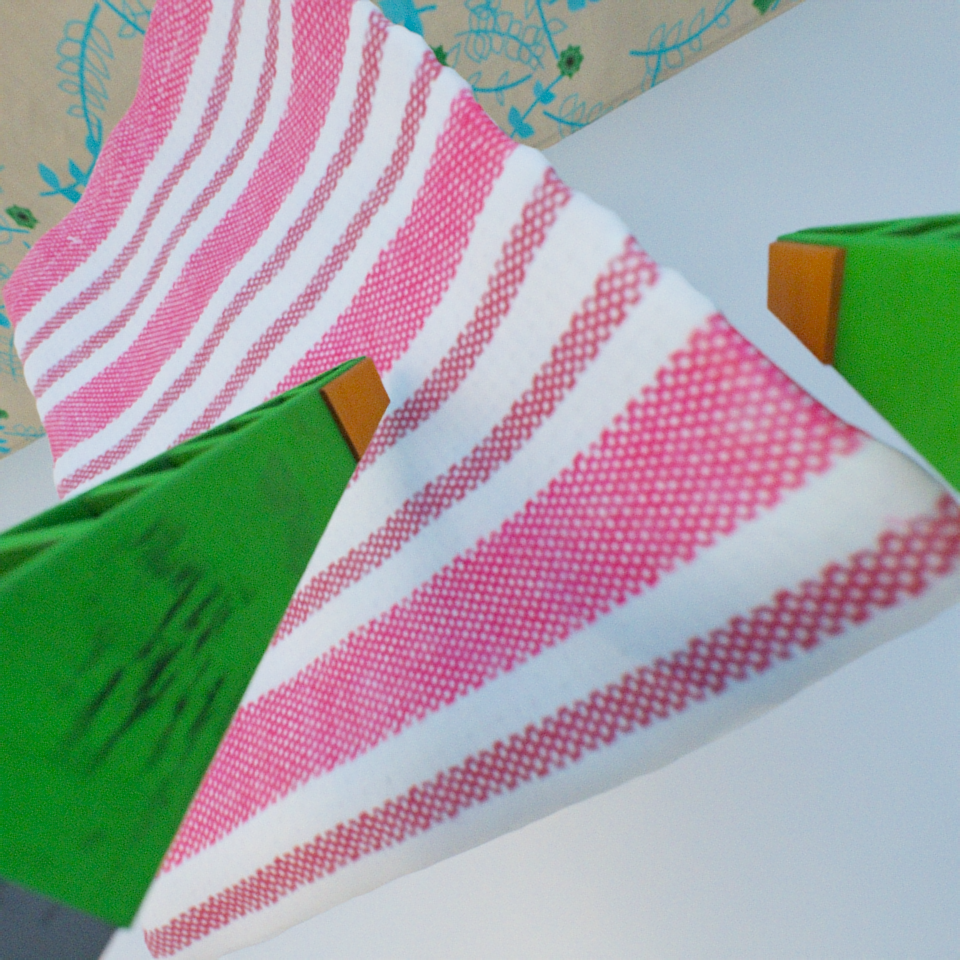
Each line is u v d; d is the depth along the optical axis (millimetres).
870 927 142
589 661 68
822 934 145
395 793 76
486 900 185
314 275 108
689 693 59
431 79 82
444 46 395
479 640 77
